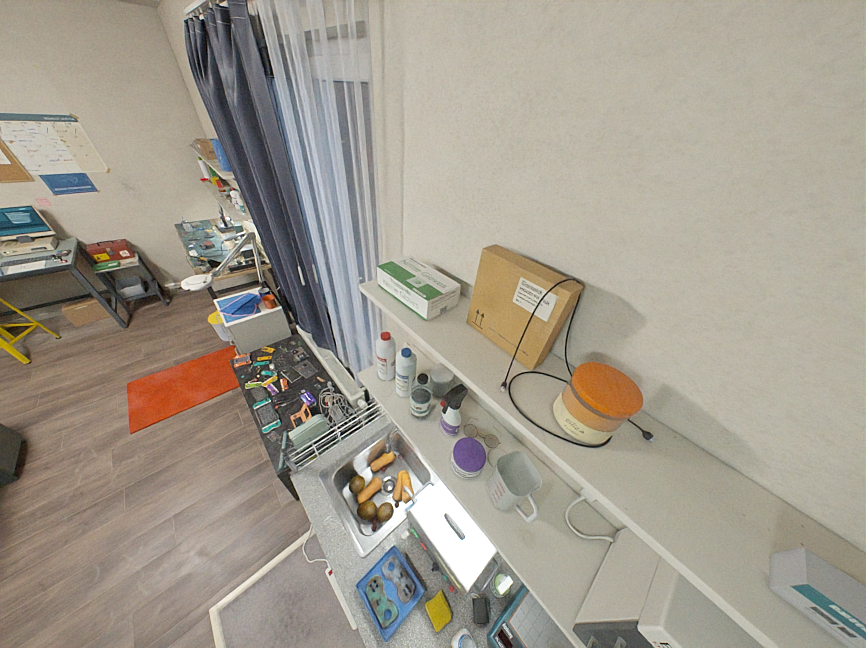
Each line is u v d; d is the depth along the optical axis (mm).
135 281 3152
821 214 290
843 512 365
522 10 417
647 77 346
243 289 3584
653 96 349
